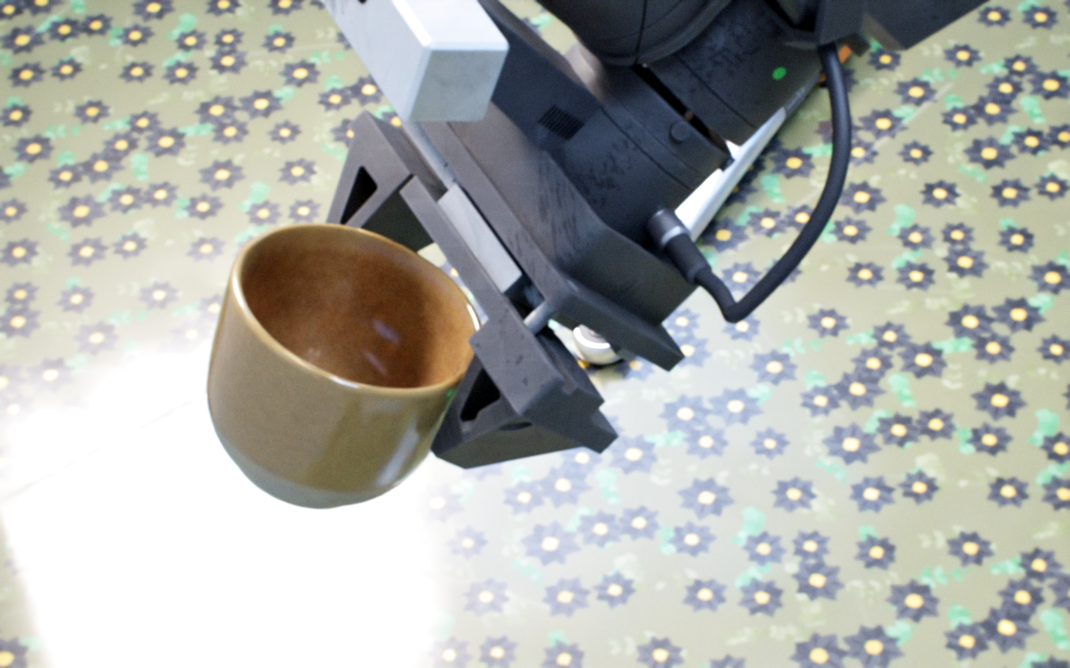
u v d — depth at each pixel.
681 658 0.892
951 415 0.965
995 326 0.996
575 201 0.678
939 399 0.971
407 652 0.900
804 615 0.902
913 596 0.905
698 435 0.965
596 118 0.688
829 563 0.918
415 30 0.600
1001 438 0.955
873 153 1.071
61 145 1.104
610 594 0.913
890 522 0.930
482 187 0.692
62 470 0.970
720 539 0.928
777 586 0.912
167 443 0.977
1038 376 0.976
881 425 0.963
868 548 0.922
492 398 0.700
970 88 1.097
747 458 0.955
